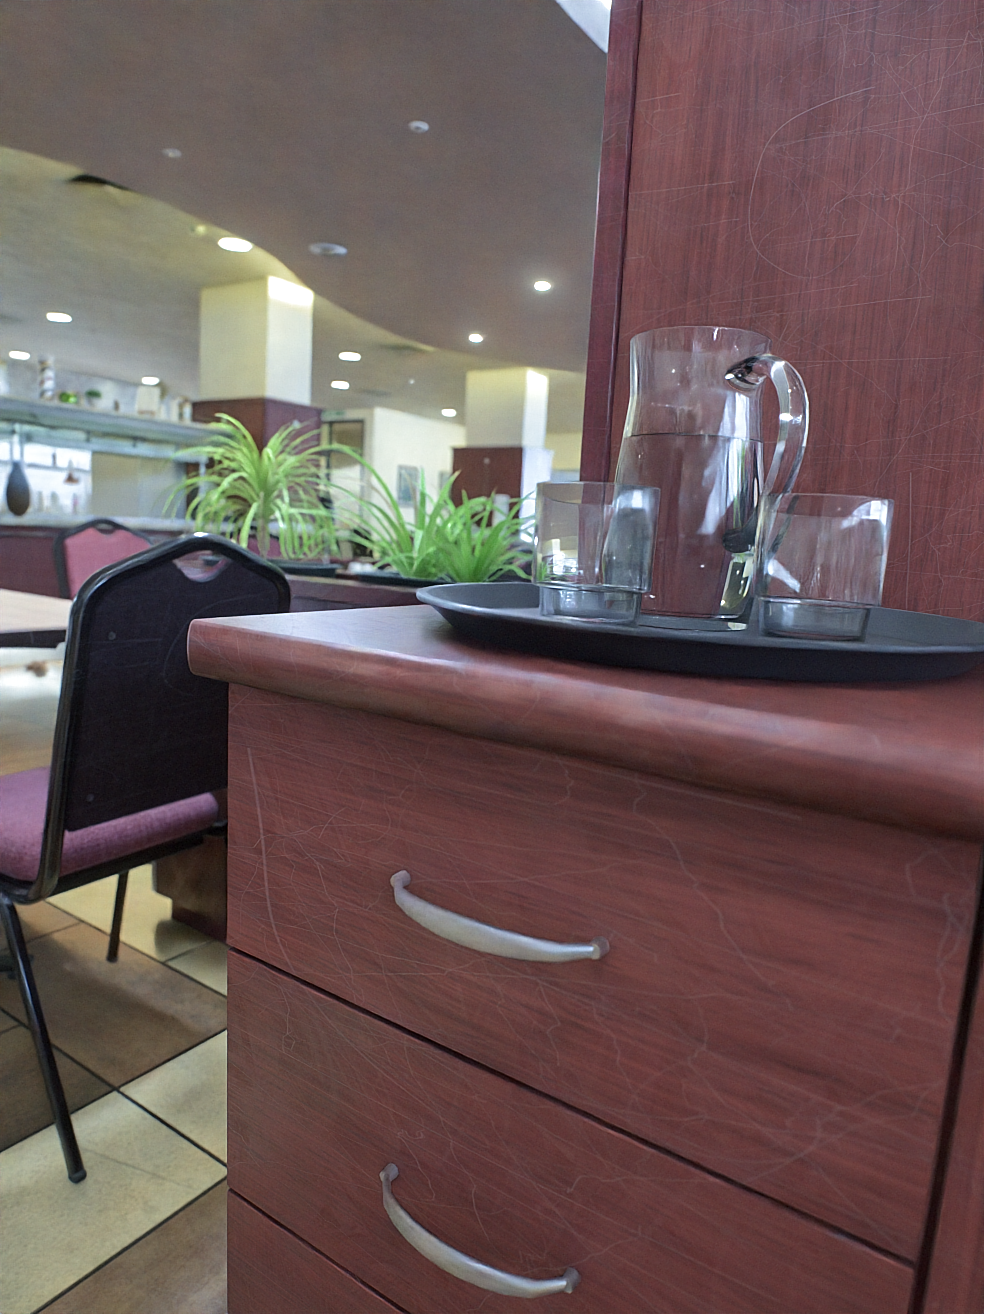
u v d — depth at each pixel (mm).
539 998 453
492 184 3988
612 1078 433
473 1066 485
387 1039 519
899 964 350
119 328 8519
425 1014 500
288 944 562
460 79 3060
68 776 1188
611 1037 431
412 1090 512
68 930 1971
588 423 919
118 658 1195
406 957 504
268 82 3151
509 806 452
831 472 794
